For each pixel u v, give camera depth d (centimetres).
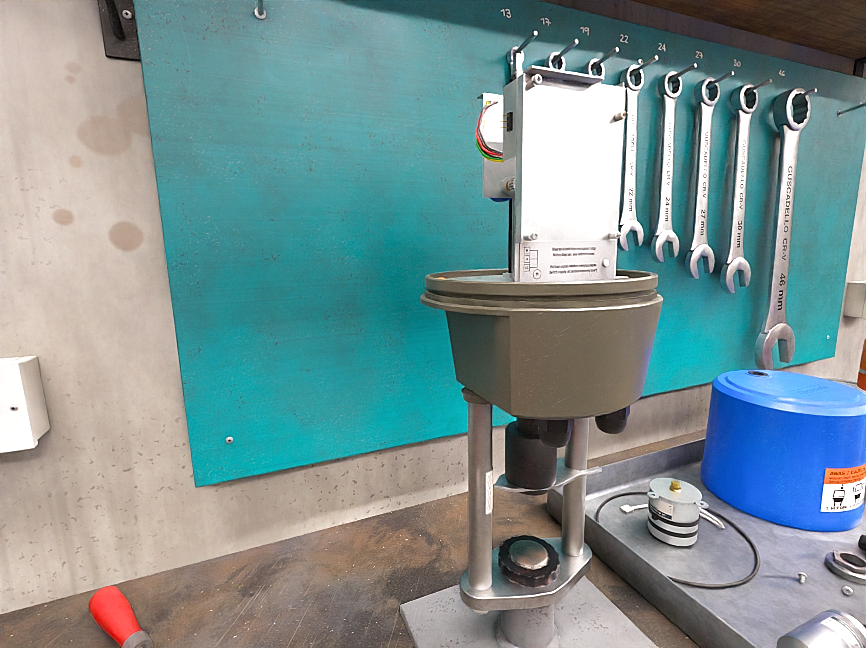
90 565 48.4
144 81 40.5
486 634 40.1
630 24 60.7
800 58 81.6
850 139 85.0
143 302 46.6
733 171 73.4
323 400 51.8
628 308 26.5
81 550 47.8
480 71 53.2
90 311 44.9
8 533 45.0
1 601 45.7
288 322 48.9
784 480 54.9
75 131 42.2
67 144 42.1
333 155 48.0
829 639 35.6
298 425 51.1
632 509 58.9
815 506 53.9
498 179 34.5
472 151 54.4
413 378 56.0
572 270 31.9
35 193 41.7
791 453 54.2
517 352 26.9
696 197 68.3
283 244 47.4
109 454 47.5
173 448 49.9
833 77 80.0
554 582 36.9
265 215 46.3
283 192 46.6
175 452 50.0
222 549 53.8
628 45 61.1
